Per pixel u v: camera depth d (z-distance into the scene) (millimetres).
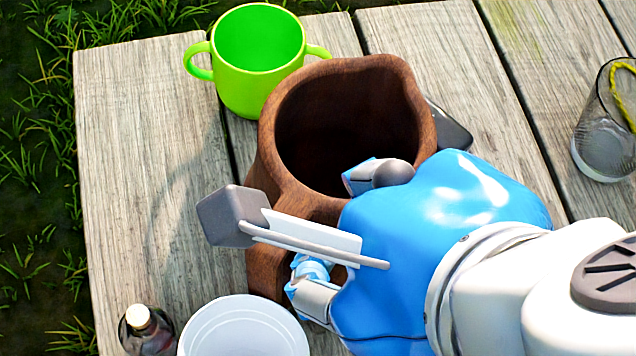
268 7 597
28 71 1539
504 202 265
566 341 136
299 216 407
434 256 250
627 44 725
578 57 707
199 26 1628
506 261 200
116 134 622
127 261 566
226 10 1657
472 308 194
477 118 659
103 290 552
